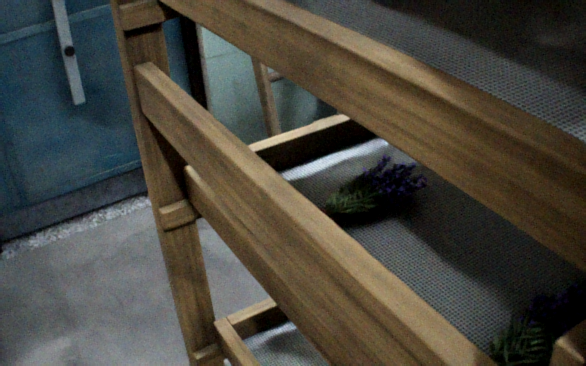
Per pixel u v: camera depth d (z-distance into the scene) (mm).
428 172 685
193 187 652
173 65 2303
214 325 781
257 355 775
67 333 1847
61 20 1963
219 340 783
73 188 2296
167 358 1746
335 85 338
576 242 220
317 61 346
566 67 359
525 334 454
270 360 767
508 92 334
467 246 575
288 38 367
